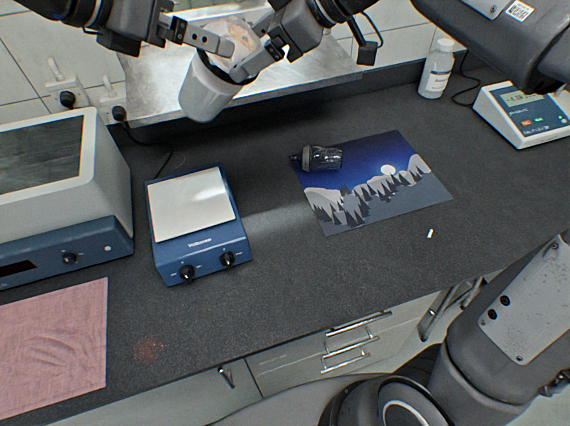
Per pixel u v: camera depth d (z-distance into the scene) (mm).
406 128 1091
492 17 254
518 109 1033
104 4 327
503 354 280
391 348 1304
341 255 812
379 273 780
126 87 883
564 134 1020
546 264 242
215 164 888
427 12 311
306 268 793
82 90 905
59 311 744
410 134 1072
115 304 752
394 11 1039
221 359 674
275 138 1080
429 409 342
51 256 737
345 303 738
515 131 997
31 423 614
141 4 328
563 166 969
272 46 408
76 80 879
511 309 268
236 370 903
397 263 794
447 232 843
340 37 1047
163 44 362
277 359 944
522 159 990
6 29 774
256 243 840
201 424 1258
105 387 649
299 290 760
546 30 228
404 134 1073
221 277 785
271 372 1024
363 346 1141
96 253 775
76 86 880
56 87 866
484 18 261
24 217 688
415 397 354
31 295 771
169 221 763
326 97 1178
